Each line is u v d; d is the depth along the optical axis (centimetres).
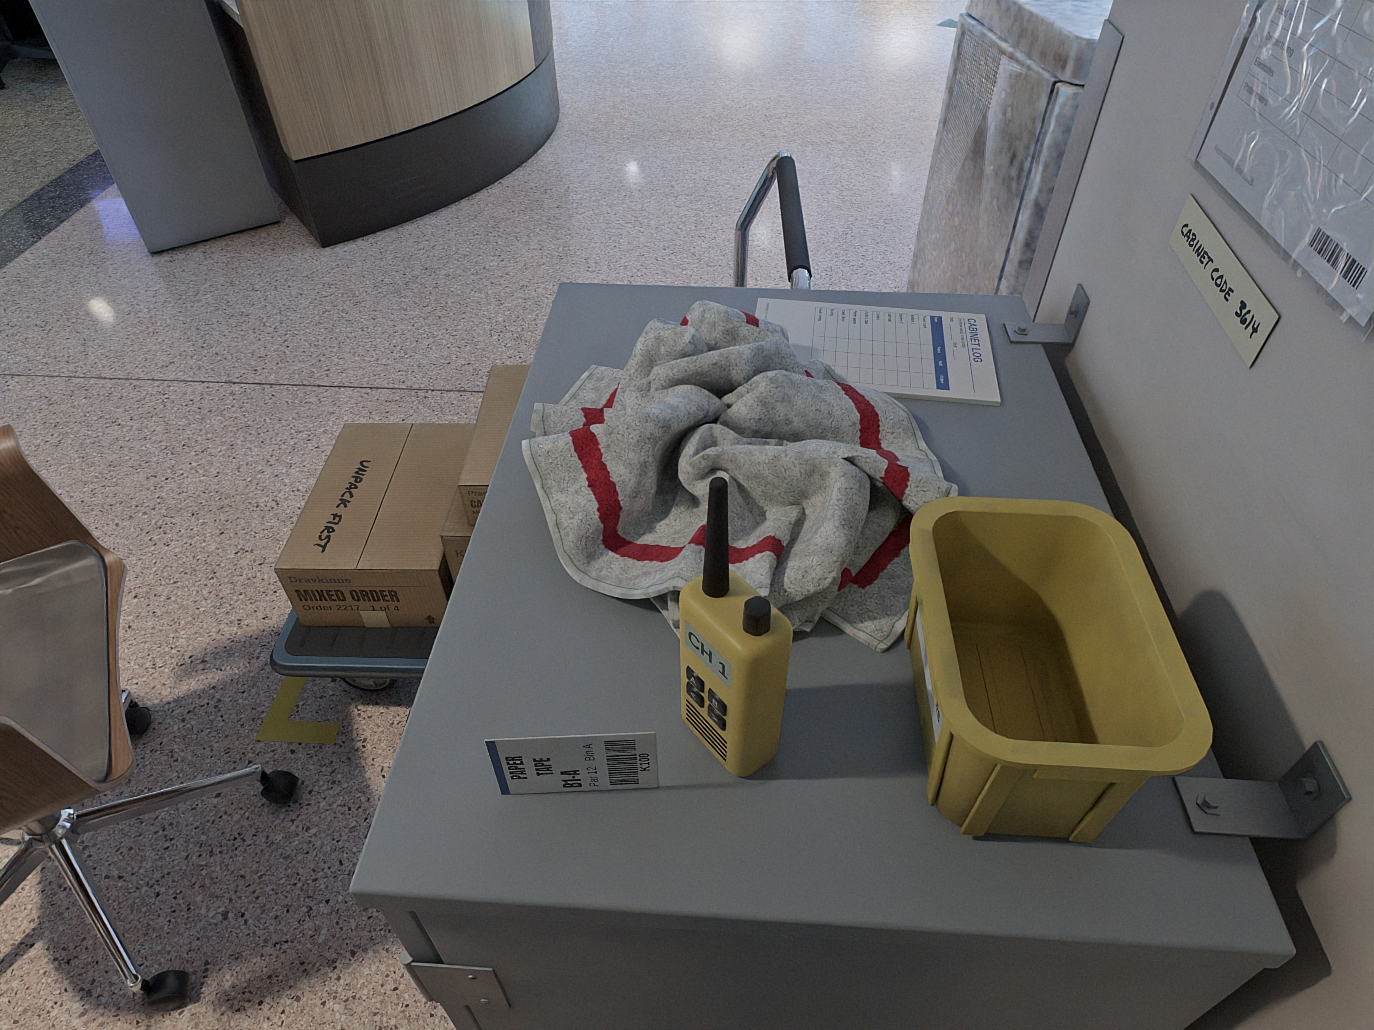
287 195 338.1
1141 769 36.6
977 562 50.7
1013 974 45.9
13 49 465.4
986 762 39.3
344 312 288.7
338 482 171.2
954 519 48.6
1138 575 44.6
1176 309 60.3
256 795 162.6
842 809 46.0
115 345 274.7
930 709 45.8
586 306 83.6
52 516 135.2
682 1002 52.8
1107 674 45.7
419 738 49.2
